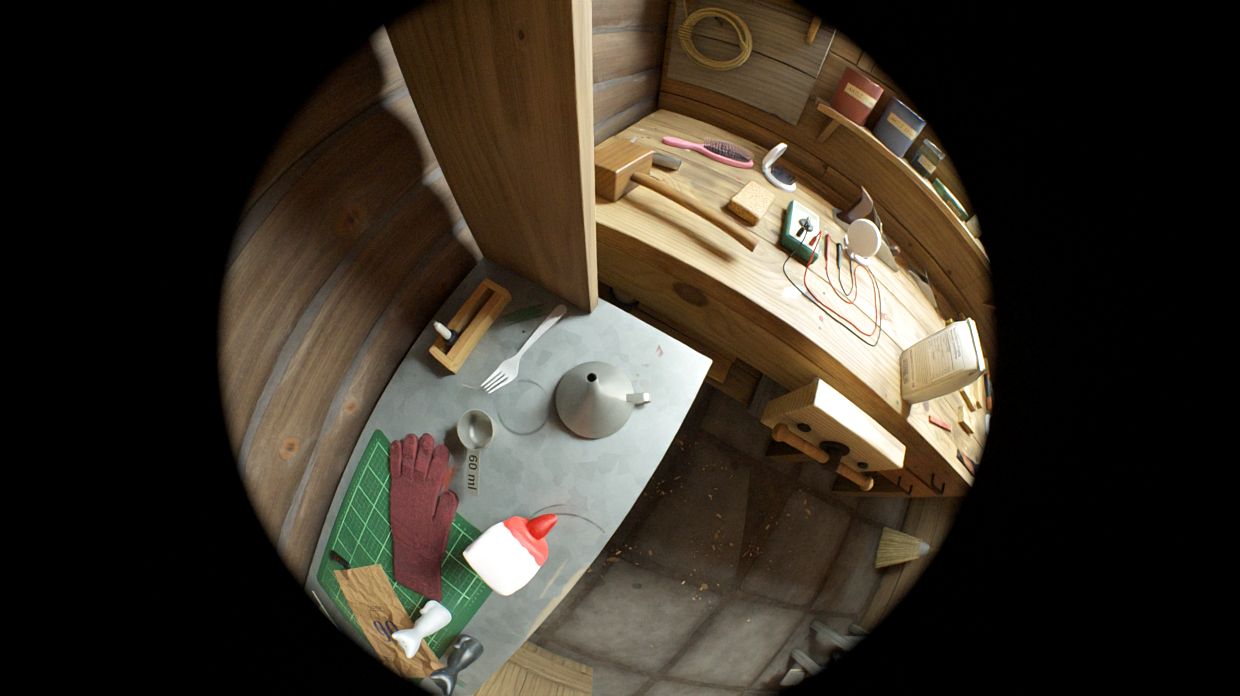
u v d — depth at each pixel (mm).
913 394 280
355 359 302
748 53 329
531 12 70
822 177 545
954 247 318
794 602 757
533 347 386
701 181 480
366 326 302
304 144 99
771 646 646
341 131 129
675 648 714
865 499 943
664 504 1031
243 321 105
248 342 116
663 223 425
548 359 380
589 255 289
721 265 396
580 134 154
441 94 148
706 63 409
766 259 406
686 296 462
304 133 91
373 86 121
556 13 69
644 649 720
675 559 929
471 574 256
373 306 299
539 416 351
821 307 372
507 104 145
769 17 230
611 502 311
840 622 621
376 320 320
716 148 518
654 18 338
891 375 329
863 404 362
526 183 225
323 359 237
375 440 319
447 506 286
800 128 467
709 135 579
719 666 631
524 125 161
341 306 244
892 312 383
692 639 735
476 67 116
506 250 374
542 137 167
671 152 522
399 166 221
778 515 979
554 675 526
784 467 1071
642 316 1077
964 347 175
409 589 228
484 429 341
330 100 92
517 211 274
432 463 306
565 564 276
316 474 249
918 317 385
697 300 453
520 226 298
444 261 398
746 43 307
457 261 421
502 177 232
